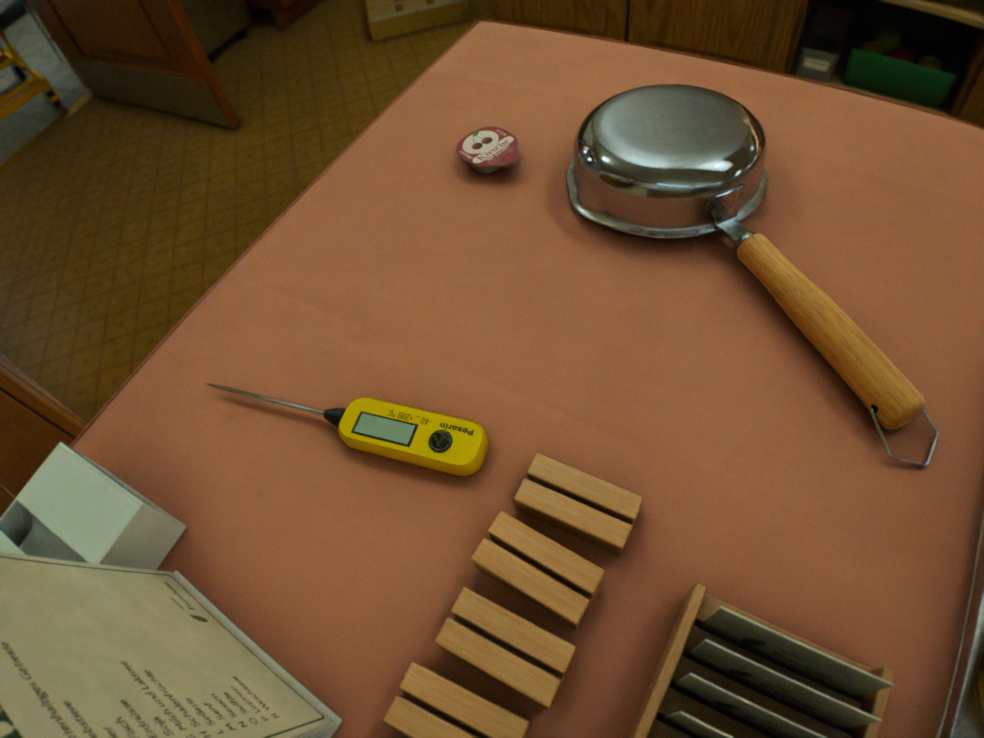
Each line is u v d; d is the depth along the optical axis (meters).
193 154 1.951
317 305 0.477
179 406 0.438
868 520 0.329
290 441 0.409
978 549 0.306
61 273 1.702
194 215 1.758
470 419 0.401
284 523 0.375
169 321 1.520
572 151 0.545
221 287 0.504
